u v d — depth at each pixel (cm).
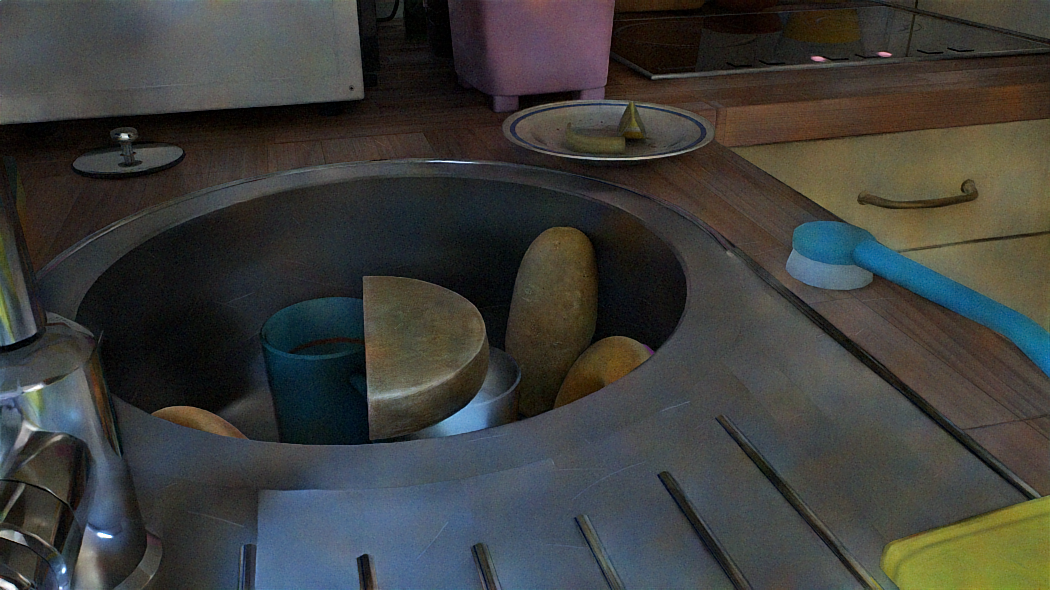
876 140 90.5
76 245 52.7
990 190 97.3
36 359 23.9
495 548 29.7
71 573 22.1
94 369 25.3
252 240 61.7
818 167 90.1
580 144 67.7
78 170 65.3
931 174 94.2
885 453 34.2
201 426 44.4
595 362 53.8
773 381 39.0
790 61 98.4
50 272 49.7
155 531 30.0
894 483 32.6
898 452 34.3
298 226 63.6
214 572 28.8
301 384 53.2
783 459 33.9
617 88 89.4
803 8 135.1
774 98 85.3
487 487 32.5
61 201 60.8
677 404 37.4
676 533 30.3
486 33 77.3
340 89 77.3
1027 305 106.4
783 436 35.3
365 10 75.2
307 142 73.1
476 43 79.2
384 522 30.9
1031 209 100.0
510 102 80.6
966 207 97.4
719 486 32.5
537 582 28.3
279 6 73.1
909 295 47.1
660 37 111.9
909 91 87.5
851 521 30.8
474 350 47.4
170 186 63.5
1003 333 38.2
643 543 29.8
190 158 69.4
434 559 29.2
